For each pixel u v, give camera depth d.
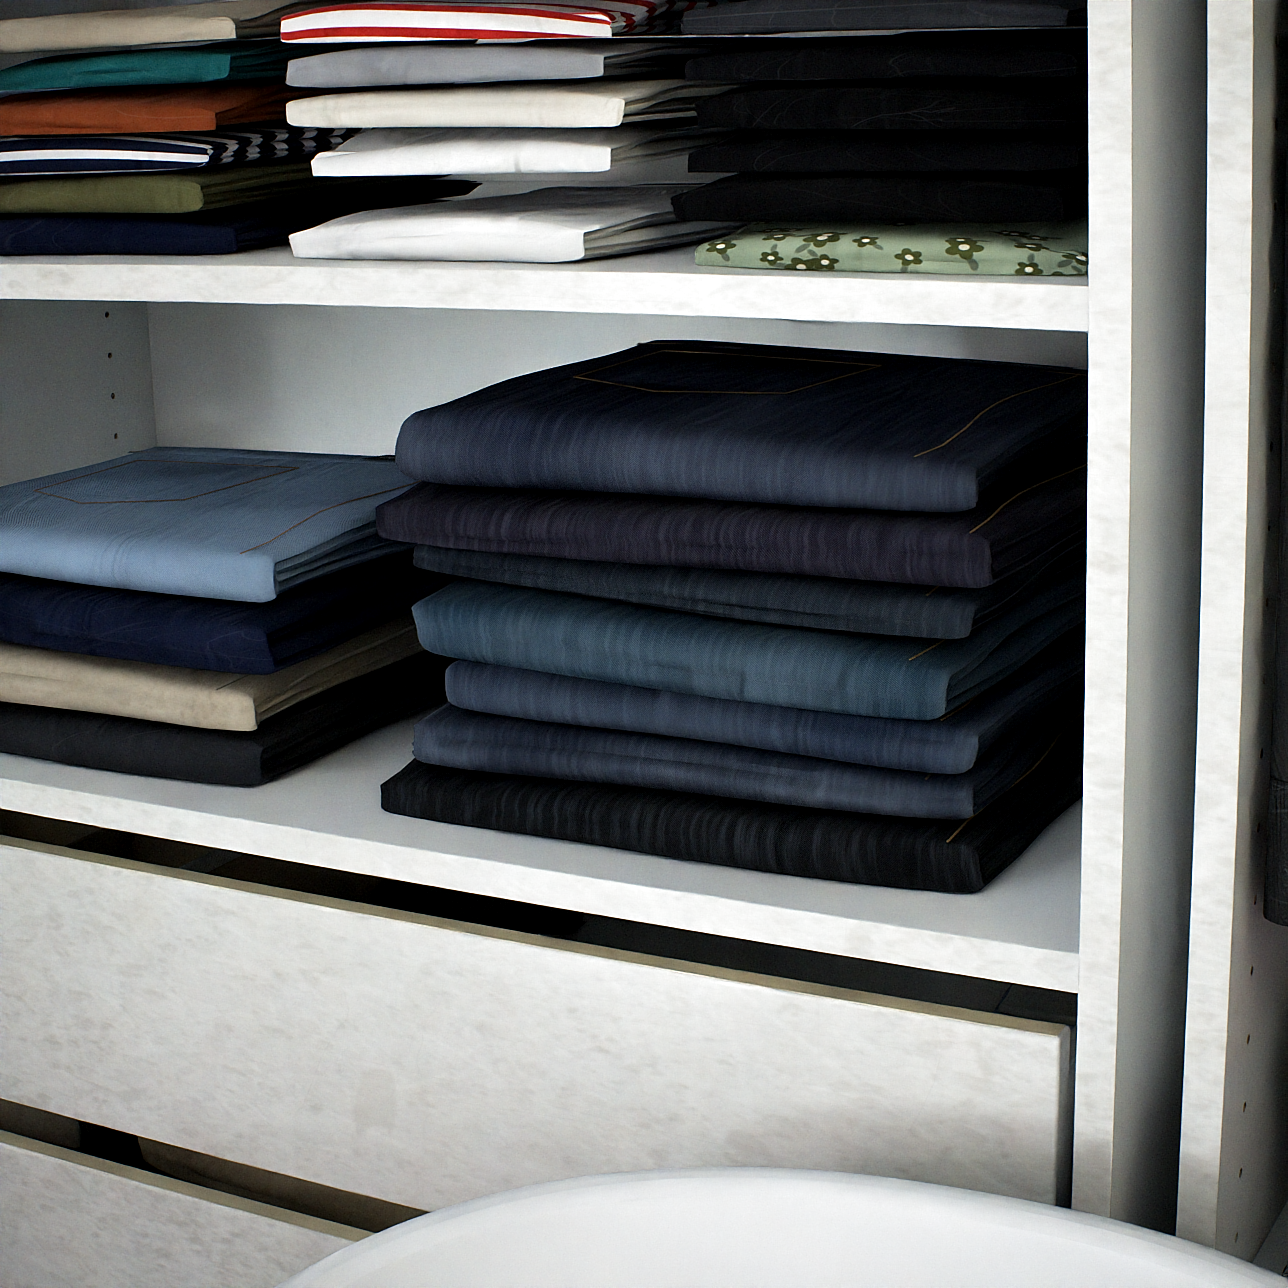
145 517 1.328
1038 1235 0.926
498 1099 1.182
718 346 1.325
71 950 1.305
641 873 1.120
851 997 1.077
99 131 1.177
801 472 1.061
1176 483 0.999
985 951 1.025
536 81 1.191
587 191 1.262
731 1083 1.112
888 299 0.978
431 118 1.111
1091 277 0.928
